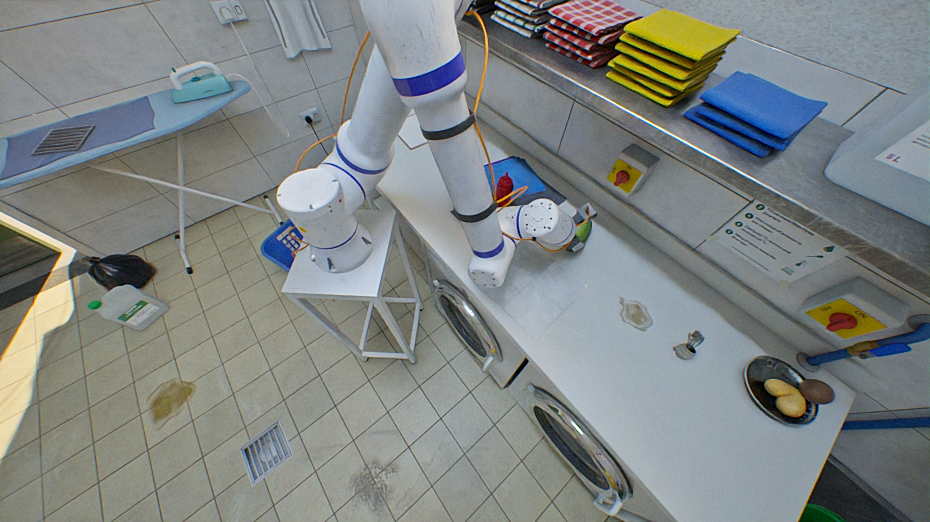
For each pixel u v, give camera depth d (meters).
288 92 2.040
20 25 1.257
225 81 1.563
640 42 0.598
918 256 0.429
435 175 1.243
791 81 0.620
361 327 1.816
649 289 0.973
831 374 0.839
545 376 0.837
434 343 1.771
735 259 0.895
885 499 0.920
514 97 1.241
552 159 1.231
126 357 1.700
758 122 0.522
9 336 1.753
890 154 0.442
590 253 1.045
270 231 2.193
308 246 1.021
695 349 0.870
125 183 1.812
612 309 0.933
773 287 0.854
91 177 1.700
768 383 0.796
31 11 1.251
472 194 0.585
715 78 0.690
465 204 0.604
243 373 1.664
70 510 1.342
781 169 0.525
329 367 1.689
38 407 1.560
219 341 1.757
